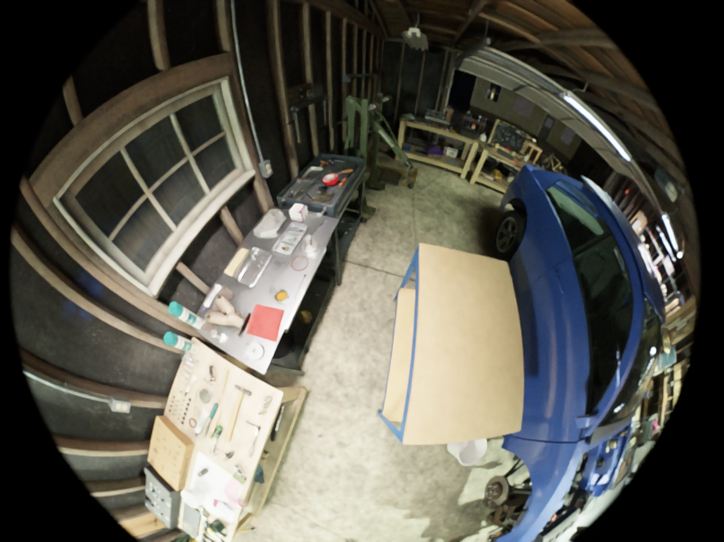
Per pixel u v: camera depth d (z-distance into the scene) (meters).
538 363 0.874
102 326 0.329
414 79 2.523
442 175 3.218
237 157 0.907
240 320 0.813
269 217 1.218
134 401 0.393
